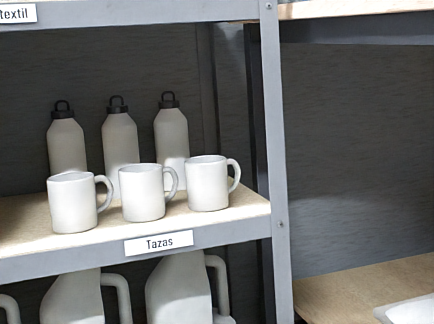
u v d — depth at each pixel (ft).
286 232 4.097
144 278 5.334
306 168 5.754
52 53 4.851
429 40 2.887
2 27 3.353
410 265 5.783
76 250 3.637
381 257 6.167
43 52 4.827
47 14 3.425
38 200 4.662
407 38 3.046
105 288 5.225
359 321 4.755
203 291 4.330
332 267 5.982
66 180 4.011
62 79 4.901
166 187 4.714
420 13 2.928
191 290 4.296
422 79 6.083
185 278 4.310
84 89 4.969
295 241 5.806
